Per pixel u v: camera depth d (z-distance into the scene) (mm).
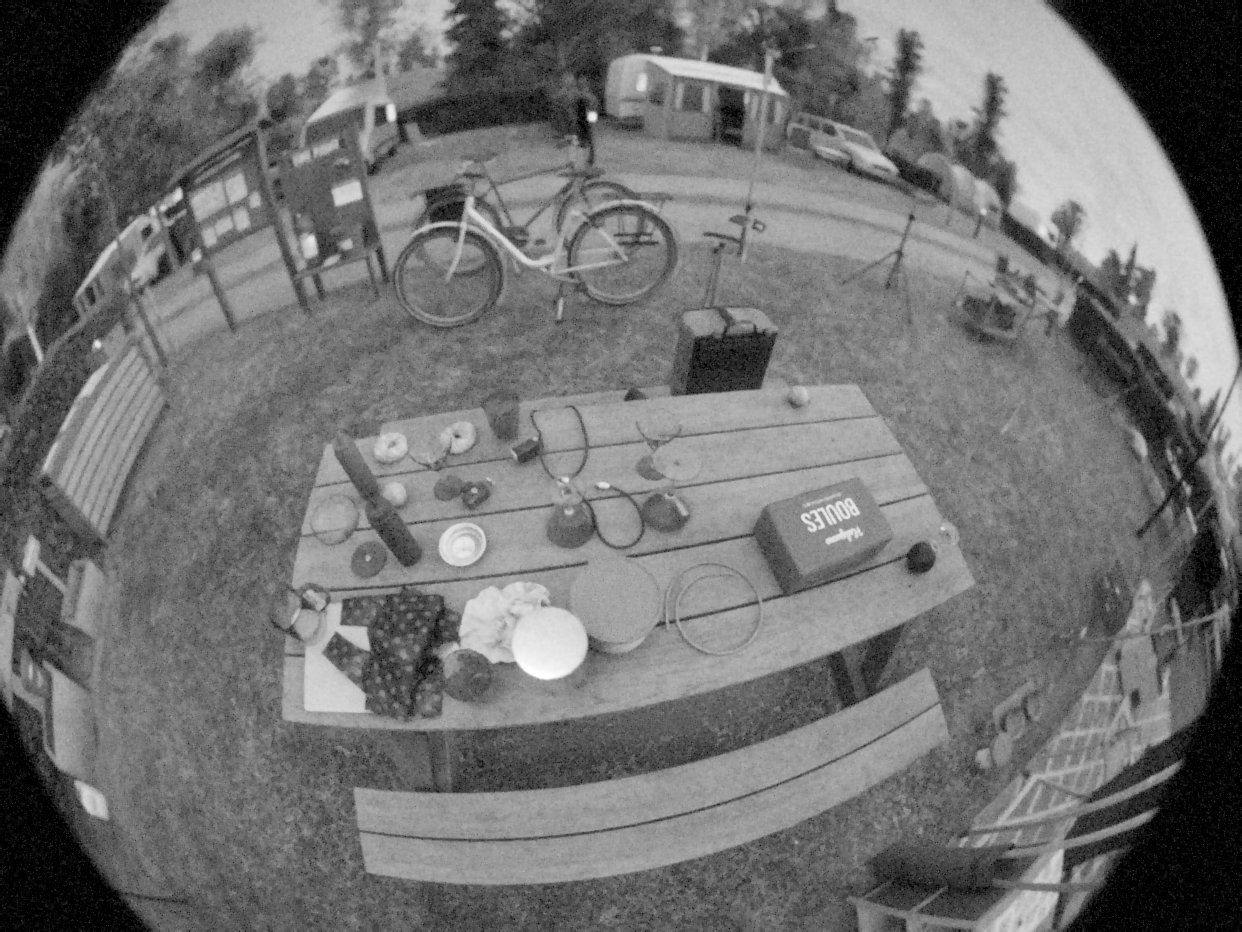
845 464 982
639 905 834
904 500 931
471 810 732
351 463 792
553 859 670
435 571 793
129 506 1631
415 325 2640
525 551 829
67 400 1104
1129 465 2124
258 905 510
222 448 1957
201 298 3762
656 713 1276
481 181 5311
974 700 1161
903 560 811
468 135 10247
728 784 783
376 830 658
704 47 11238
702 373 1301
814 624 734
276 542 1598
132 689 925
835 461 989
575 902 846
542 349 2421
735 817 729
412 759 731
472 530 838
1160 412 1916
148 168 2786
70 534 1114
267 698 1161
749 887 854
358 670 645
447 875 614
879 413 2208
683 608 761
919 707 843
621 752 1193
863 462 988
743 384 1385
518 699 652
